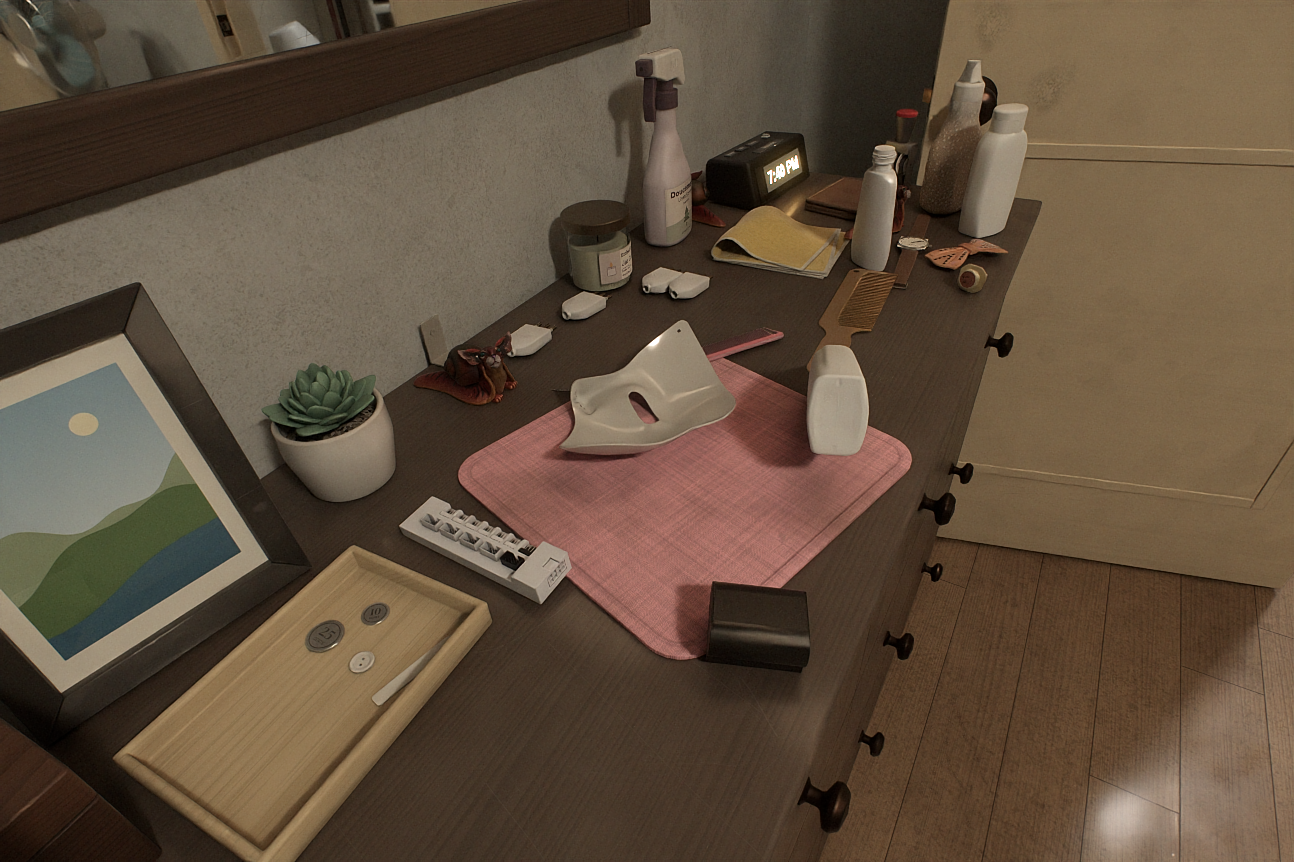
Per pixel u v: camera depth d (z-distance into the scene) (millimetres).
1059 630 1376
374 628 447
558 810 356
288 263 559
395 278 655
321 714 401
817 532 495
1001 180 845
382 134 600
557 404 642
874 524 503
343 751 383
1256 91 950
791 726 386
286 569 479
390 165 615
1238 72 943
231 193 506
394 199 629
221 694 414
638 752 378
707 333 731
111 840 322
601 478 552
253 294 541
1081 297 1174
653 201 874
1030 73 1006
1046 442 1355
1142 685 1276
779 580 462
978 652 1346
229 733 394
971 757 1187
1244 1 899
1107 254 1123
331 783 353
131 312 391
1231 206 1038
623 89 879
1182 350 1182
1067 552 1501
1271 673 1283
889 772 1174
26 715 384
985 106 988
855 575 467
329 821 357
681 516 514
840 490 528
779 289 802
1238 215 1043
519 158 753
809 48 1349
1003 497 1459
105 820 317
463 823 354
